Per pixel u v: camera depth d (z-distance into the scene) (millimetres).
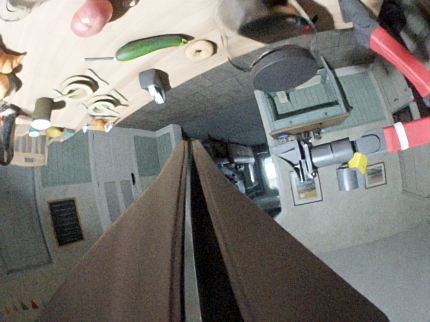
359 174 323
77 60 337
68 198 1894
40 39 189
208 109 3295
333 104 2224
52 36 208
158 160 3804
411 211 1678
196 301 1936
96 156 2476
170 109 2902
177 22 345
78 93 455
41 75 300
